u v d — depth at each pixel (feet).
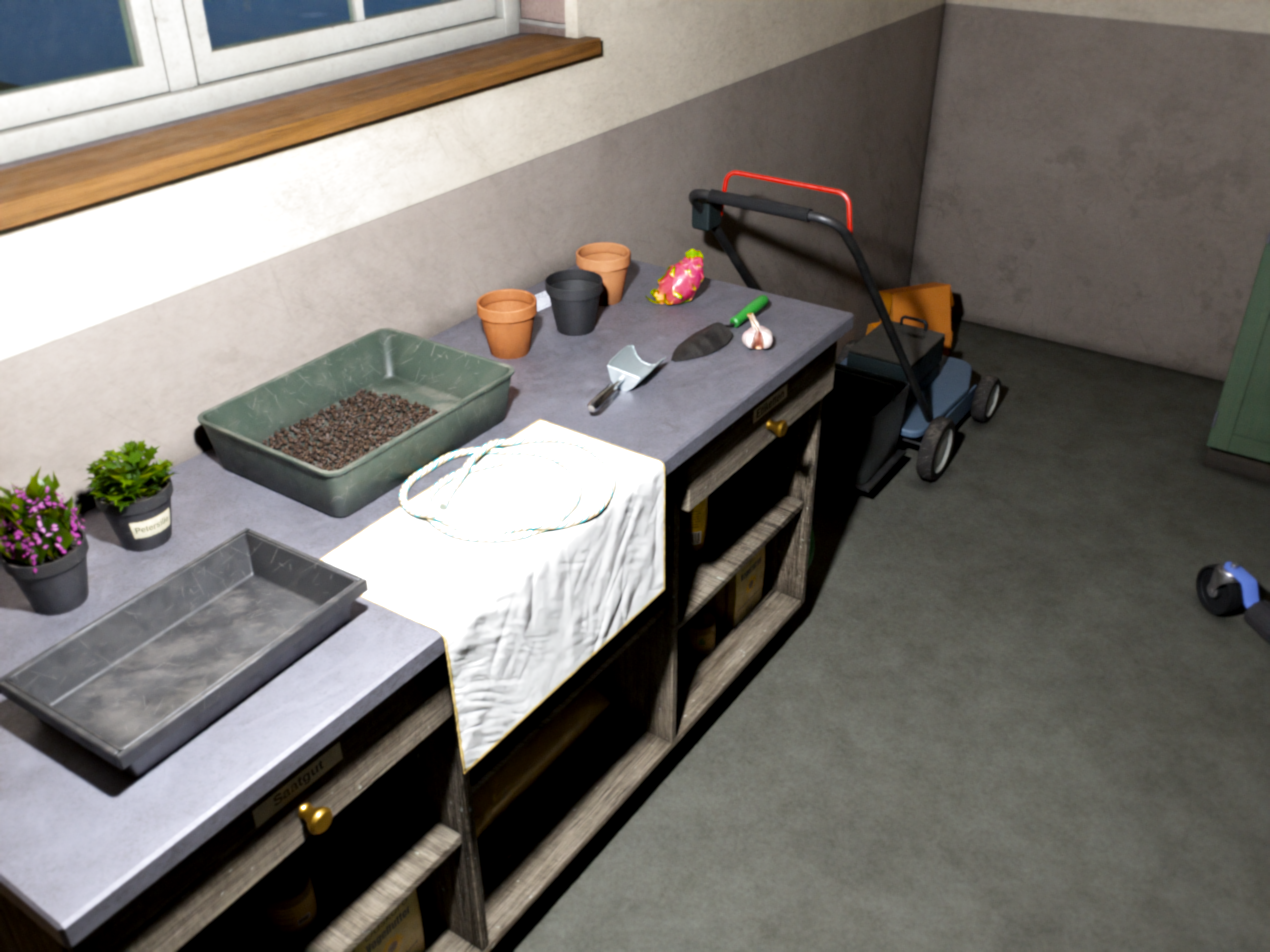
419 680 4.777
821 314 7.418
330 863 5.505
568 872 6.999
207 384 5.843
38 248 4.906
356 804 5.753
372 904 5.303
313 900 5.181
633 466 5.785
